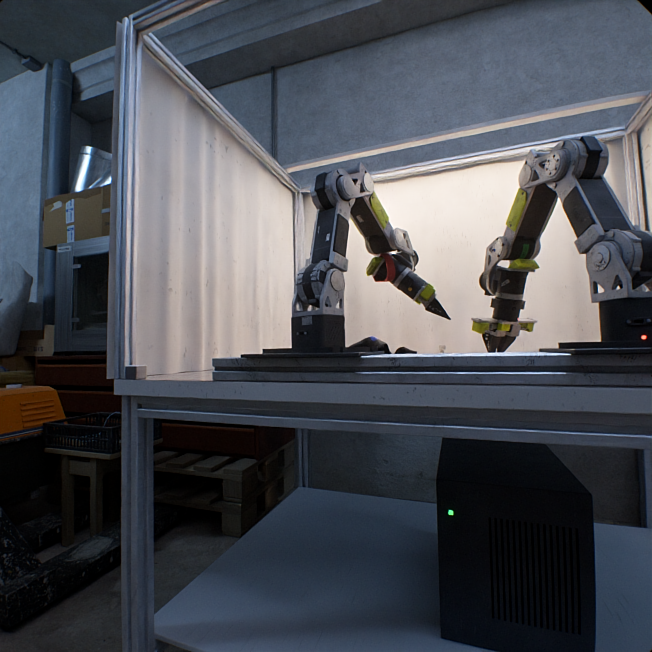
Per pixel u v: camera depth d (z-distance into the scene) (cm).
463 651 66.6
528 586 64.8
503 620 66.0
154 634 72.2
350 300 154.0
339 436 204.9
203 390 64.0
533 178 66.0
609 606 76.4
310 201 162.3
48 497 191.6
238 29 212.7
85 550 130.1
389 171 145.6
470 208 138.1
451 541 69.8
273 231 143.1
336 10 193.4
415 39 201.4
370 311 149.2
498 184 134.5
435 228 142.9
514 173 133.4
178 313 91.6
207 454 180.5
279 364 60.2
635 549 97.9
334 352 56.7
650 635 65.8
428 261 143.1
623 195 120.6
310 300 66.8
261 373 61.4
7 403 147.0
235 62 224.2
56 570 117.9
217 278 106.9
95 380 204.8
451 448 92.8
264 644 69.2
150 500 72.8
